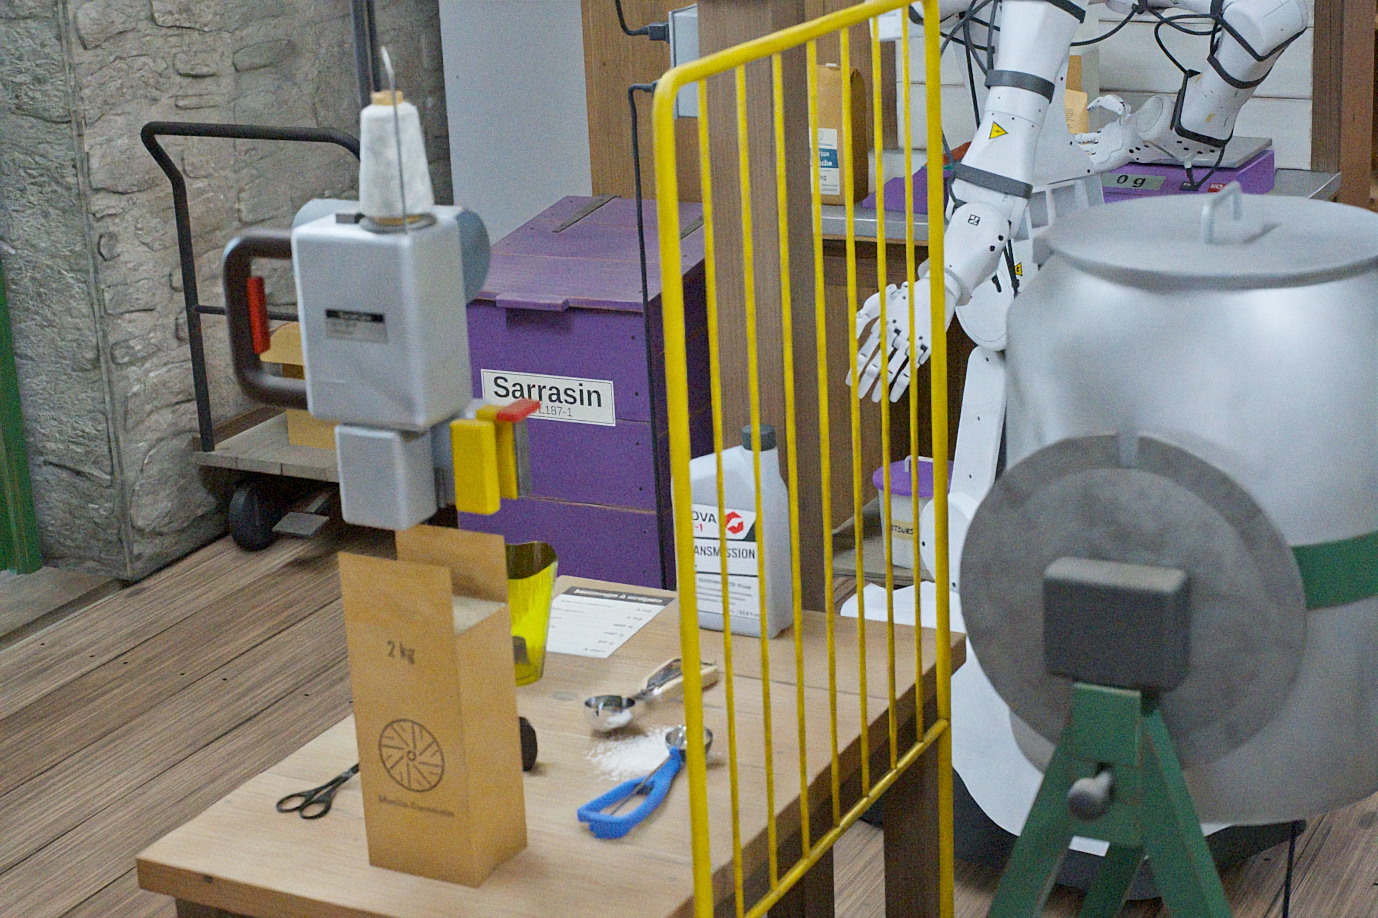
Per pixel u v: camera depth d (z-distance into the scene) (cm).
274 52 539.1
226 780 419.3
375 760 245.6
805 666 294.2
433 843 245.3
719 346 307.1
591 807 256.5
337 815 261.9
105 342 499.9
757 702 285.0
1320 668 218.2
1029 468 210.7
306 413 516.0
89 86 487.3
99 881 385.5
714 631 306.3
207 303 528.0
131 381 509.1
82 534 517.8
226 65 525.9
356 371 228.9
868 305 318.1
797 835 272.2
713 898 245.7
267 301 546.3
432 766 242.3
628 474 452.1
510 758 247.9
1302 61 429.4
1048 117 359.1
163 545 524.0
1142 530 207.4
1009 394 229.5
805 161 303.0
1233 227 226.4
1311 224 226.0
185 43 512.9
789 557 303.4
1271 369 208.9
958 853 365.6
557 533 463.4
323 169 560.3
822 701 284.3
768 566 299.3
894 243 413.6
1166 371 210.9
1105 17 444.1
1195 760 221.1
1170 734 211.8
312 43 551.3
